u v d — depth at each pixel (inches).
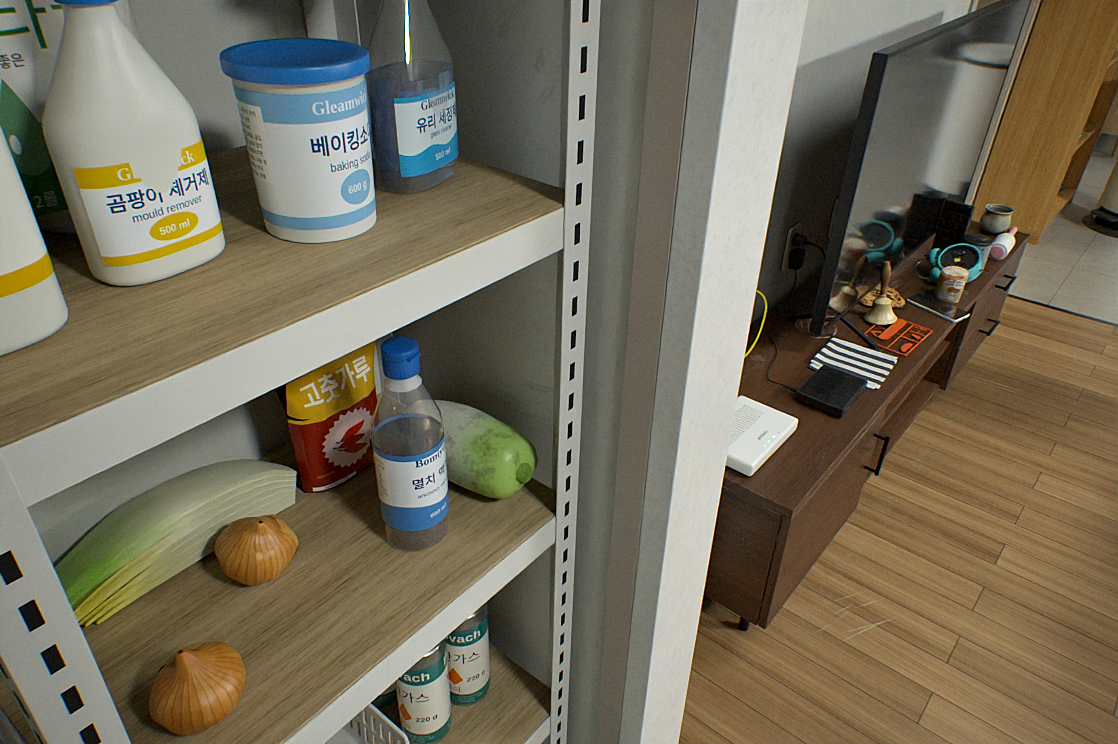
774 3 25.36
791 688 67.51
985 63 87.07
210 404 19.71
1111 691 68.50
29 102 22.03
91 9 19.31
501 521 35.70
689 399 31.73
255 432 38.66
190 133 21.74
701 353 31.00
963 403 103.51
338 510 36.05
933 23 95.53
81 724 20.16
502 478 34.77
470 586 32.69
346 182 24.20
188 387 19.07
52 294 19.51
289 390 33.47
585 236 29.64
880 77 63.94
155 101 20.63
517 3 28.84
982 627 73.53
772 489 61.68
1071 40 131.35
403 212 27.13
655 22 25.55
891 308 83.51
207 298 21.67
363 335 22.83
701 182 26.85
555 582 38.36
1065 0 129.80
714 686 67.43
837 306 77.69
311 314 21.23
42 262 19.09
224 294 21.89
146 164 20.87
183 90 30.27
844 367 76.38
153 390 18.40
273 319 20.82
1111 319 123.40
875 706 66.39
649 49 26.24
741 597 67.10
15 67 21.53
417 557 33.78
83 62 19.49
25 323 19.01
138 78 20.26
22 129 22.14
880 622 73.59
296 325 20.86
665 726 46.52
